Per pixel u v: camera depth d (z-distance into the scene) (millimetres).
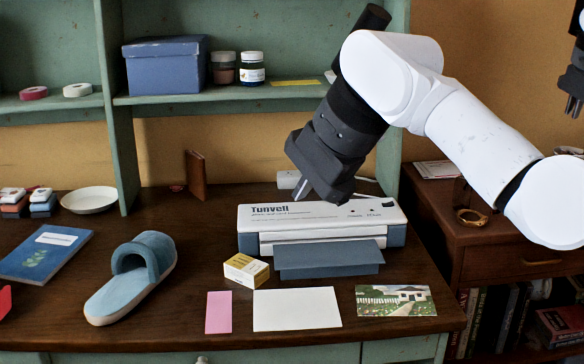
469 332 1127
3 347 697
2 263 874
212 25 1100
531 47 1235
